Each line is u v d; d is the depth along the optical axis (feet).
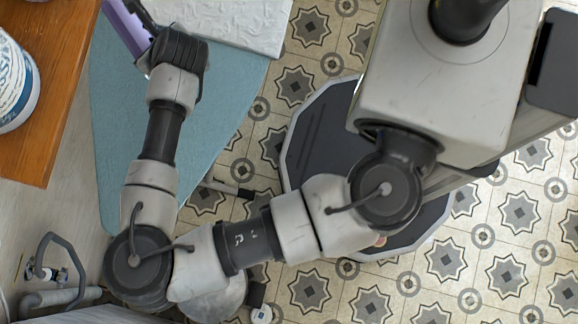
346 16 7.565
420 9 2.841
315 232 2.906
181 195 4.374
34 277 5.146
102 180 4.376
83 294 5.786
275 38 4.511
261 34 4.517
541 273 7.227
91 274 6.757
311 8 7.569
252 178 7.300
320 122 6.515
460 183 4.678
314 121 6.520
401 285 7.180
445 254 7.233
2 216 4.292
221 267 2.937
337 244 2.889
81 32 2.875
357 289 7.164
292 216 2.895
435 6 2.774
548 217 7.309
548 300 7.190
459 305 7.164
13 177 2.787
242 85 4.480
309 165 6.462
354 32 7.542
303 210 2.898
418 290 7.176
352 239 2.888
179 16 4.520
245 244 2.940
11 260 4.615
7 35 2.590
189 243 2.920
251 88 4.478
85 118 5.420
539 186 7.352
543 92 2.925
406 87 2.794
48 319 4.947
